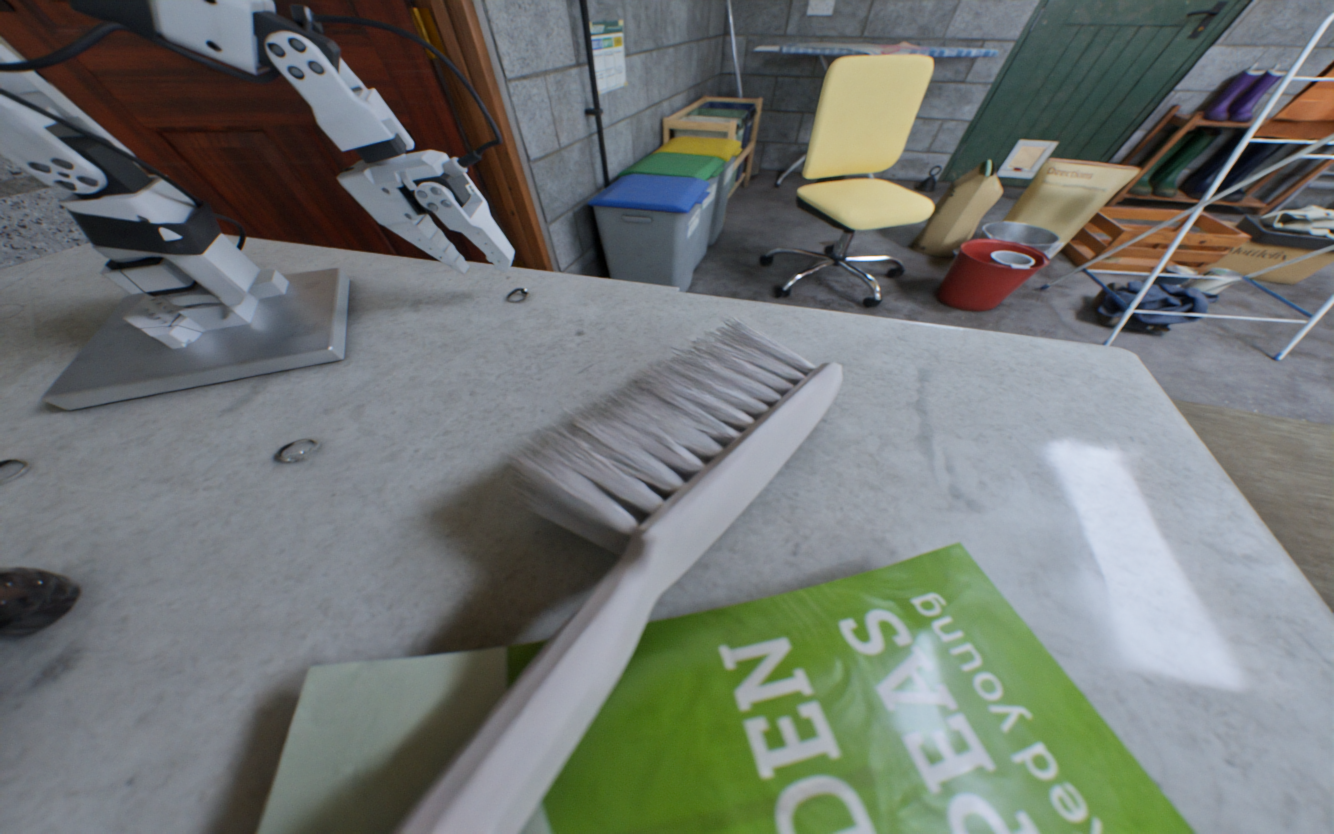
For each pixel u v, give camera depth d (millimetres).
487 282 392
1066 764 118
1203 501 223
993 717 123
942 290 1811
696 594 186
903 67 1389
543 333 332
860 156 1605
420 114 1075
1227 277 1801
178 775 142
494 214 1423
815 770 106
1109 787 117
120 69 950
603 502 150
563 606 182
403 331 333
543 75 1175
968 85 2562
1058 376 297
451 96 1081
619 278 1699
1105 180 1803
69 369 274
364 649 170
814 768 107
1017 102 2599
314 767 121
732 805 101
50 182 210
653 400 199
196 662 166
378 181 261
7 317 344
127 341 297
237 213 1262
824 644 133
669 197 1401
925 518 215
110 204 224
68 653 168
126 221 231
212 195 1205
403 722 123
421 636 174
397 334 330
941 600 153
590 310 357
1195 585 191
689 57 2185
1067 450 248
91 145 217
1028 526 212
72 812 135
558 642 118
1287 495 1112
